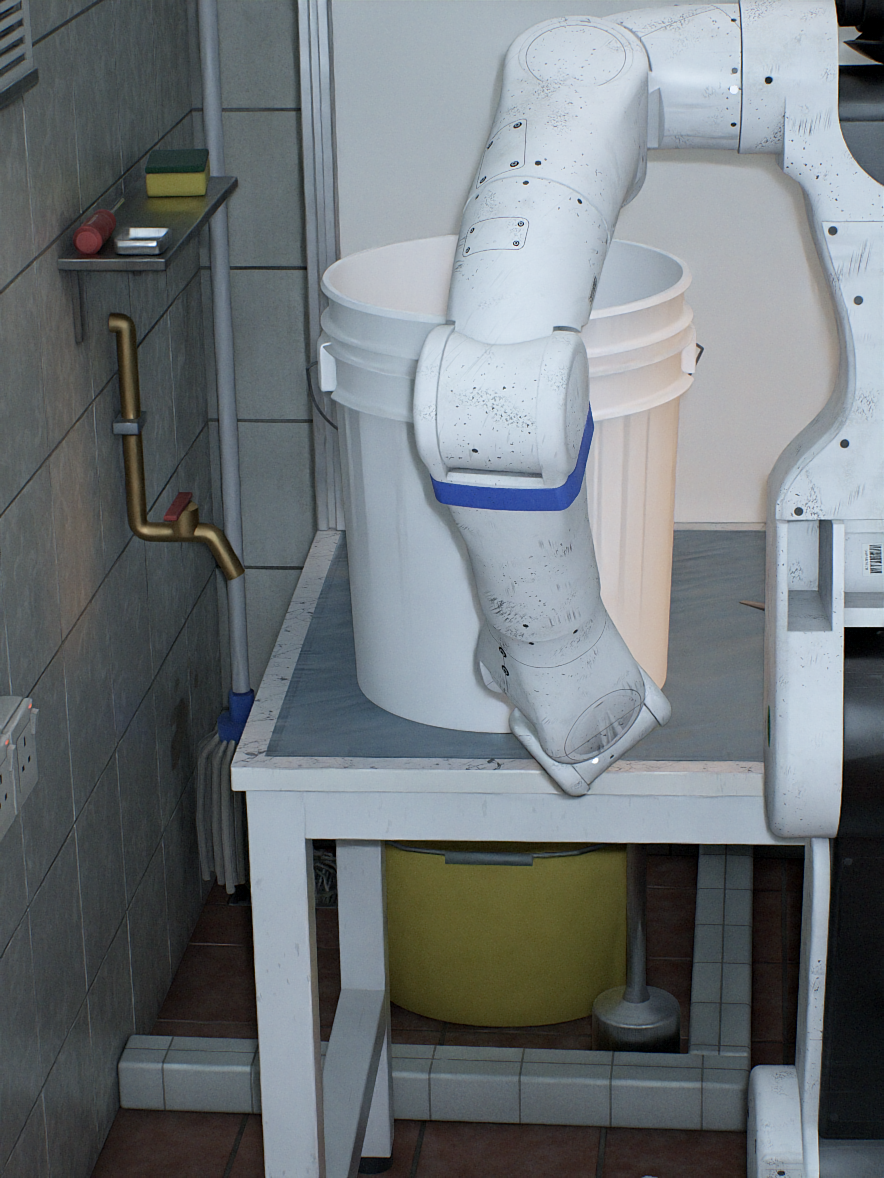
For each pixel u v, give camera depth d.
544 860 3.253
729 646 2.505
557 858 3.255
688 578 2.674
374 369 2.251
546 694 1.879
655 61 1.847
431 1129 3.135
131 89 3.168
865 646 1.935
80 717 2.975
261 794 2.295
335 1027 2.897
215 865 3.545
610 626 1.884
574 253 1.713
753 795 2.251
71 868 2.947
